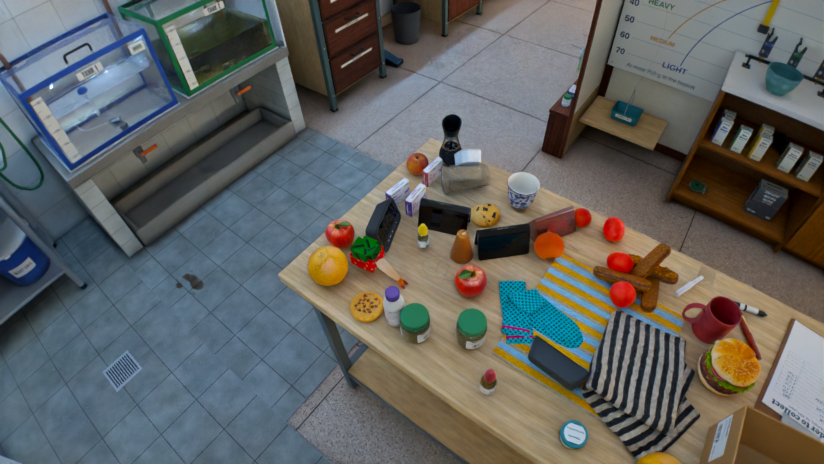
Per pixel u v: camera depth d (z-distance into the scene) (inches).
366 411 69.49
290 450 65.46
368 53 122.69
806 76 71.29
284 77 104.56
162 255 91.22
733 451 28.16
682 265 45.48
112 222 84.08
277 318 80.80
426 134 115.11
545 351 36.48
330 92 117.94
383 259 44.78
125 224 86.79
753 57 75.51
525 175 50.41
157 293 84.88
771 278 82.68
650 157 107.27
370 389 64.31
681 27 86.09
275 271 87.79
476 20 159.34
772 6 72.16
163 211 92.95
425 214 48.95
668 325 40.80
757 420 30.19
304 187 103.33
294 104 111.36
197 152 107.48
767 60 79.13
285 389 71.92
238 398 70.93
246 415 69.06
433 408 61.94
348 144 113.45
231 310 82.09
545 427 35.46
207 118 116.31
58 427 66.86
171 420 68.36
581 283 44.33
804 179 76.08
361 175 105.37
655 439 33.95
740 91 71.82
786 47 75.36
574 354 39.39
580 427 34.05
